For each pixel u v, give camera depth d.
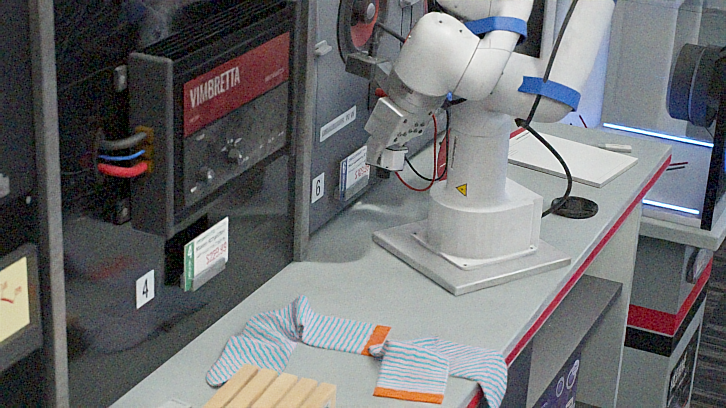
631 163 2.341
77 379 1.535
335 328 1.794
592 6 1.824
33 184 1.391
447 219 1.948
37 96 1.360
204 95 1.541
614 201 2.213
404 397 1.651
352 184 2.061
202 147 1.562
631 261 2.530
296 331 1.771
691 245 2.729
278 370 1.693
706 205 2.710
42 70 1.347
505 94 1.857
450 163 1.952
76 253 1.483
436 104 1.815
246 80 1.620
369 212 2.133
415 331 1.803
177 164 1.523
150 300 1.640
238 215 1.793
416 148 2.304
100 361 1.570
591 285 2.535
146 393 1.639
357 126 2.072
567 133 2.478
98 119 1.468
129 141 1.473
